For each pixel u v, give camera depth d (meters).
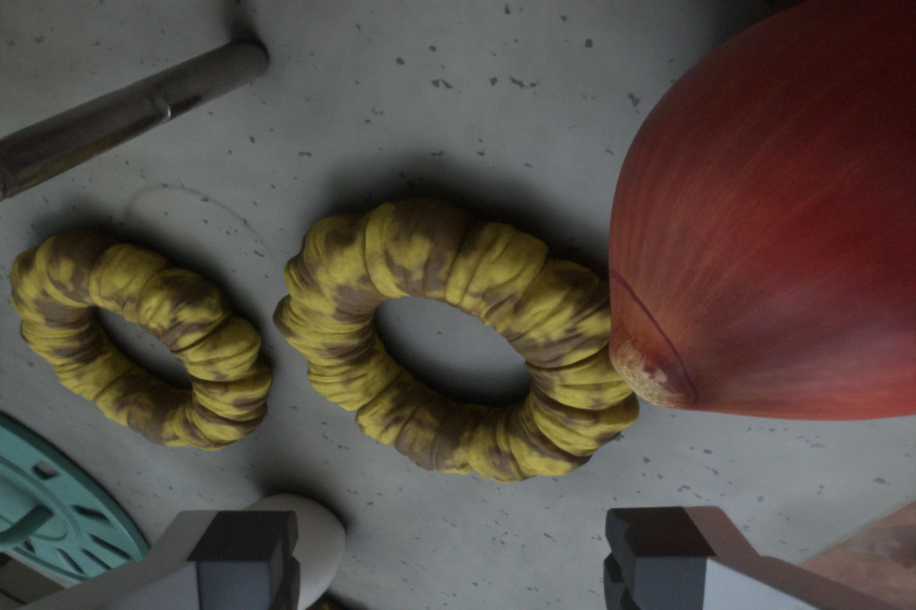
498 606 0.332
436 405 0.243
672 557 0.095
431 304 0.230
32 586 0.678
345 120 0.199
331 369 0.235
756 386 0.109
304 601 0.313
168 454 0.364
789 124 0.095
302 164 0.215
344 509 0.331
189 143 0.227
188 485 0.377
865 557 1.305
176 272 0.257
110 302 0.258
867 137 0.091
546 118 0.177
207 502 0.380
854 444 0.201
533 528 0.284
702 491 0.236
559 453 0.218
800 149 0.094
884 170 0.090
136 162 0.242
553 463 0.221
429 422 0.240
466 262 0.187
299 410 0.295
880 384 0.103
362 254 0.199
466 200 0.201
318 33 0.186
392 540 0.331
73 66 0.226
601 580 0.288
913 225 0.090
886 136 0.091
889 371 0.101
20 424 0.409
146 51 0.211
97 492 0.417
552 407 0.206
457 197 0.201
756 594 0.089
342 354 0.232
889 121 0.091
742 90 0.102
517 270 0.186
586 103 0.171
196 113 0.218
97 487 0.417
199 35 0.201
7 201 0.283
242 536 0.100
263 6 0.187
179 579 0.091
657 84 0.162
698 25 0.151
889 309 0.095
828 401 0.109
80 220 0.273
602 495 0.256
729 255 0.100
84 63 0.223
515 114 0.179
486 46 0.171
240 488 0.357
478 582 0.325
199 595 0.095
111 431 0.372
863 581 1.344
